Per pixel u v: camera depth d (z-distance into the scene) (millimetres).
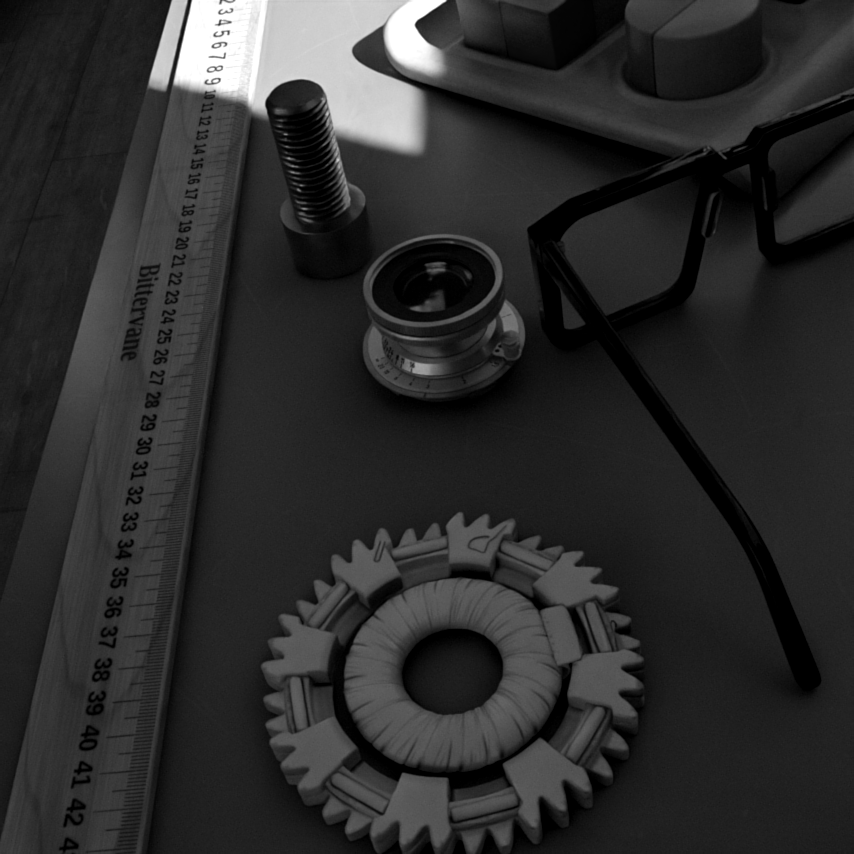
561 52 474
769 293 394
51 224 1878
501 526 333
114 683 320
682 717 297
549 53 473
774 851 272
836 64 443
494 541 330
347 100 506
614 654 302
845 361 370
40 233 1866
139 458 375
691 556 329
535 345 392
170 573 342
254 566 347
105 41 2251
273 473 370
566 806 277
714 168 361
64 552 360
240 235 453
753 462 348
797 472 343
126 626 332
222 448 380
